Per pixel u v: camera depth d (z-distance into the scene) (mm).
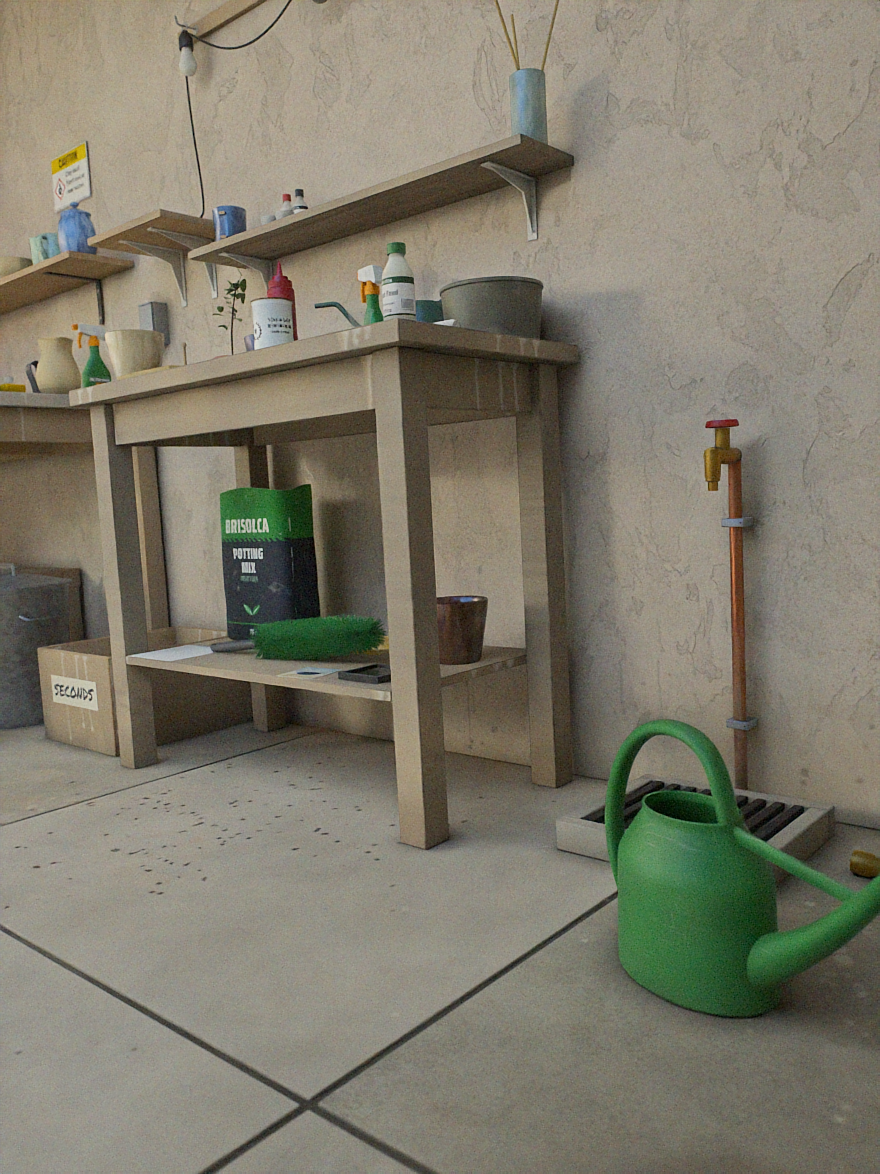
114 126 2748
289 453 2401
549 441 1796
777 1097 893
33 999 1146
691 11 1605
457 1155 838
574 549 1874
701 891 1025
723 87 1583
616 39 1699
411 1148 850
